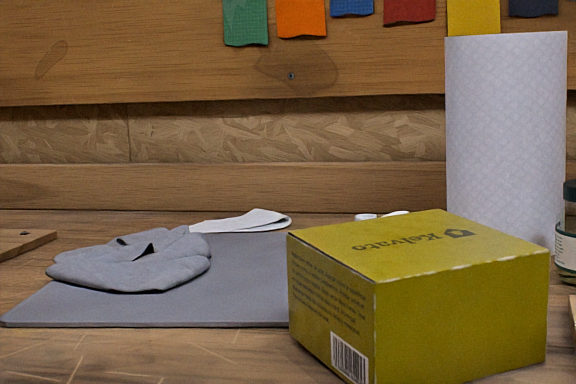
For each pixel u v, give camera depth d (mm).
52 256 913
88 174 1167
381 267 501
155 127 1145
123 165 1149
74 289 759
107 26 1114
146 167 1139
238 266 813
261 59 1061
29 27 1149
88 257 869
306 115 1079
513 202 793
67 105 1178
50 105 1186
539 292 533
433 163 1025
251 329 645
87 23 1122
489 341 523
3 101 1184
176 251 836
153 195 1144
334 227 594
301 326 583
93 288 760
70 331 658
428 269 495
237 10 1056
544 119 782
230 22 1062
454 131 820
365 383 501
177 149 1142
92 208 1176
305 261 562
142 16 1097
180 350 604
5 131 1216
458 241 552
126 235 979
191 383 542
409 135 1046
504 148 784
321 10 1024
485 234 567
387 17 1000
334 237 569
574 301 625
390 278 481
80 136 1182
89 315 680
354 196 1061
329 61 1036
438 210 636
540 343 543
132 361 587
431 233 573
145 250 888
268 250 872
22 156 1216
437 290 496
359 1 1008
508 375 531
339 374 534
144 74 1112
